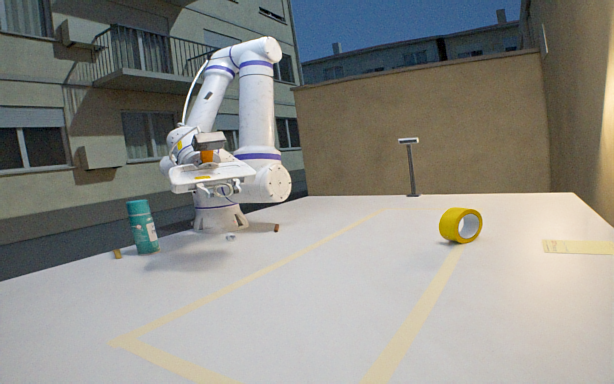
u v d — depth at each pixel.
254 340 0.445
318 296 0.584
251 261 0.828
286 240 1.012
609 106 1.295
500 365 0.330
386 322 0.464
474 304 0.483
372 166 4.390
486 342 0.378
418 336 0.415
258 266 0.784
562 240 0.721
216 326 0.494
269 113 1.144
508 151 3.523
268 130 1.137
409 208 1.339
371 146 4.335
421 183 4.114
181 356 0.410
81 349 0.431
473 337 0.394
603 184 1.475
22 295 0.656
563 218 0.918
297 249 0.904
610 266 0.543
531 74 3.219
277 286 0.649
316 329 0.464
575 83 1.855
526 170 3.467
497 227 0.911
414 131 4.014
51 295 0.651
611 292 0.450
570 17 1.704
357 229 1.071
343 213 1.368
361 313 0.502
